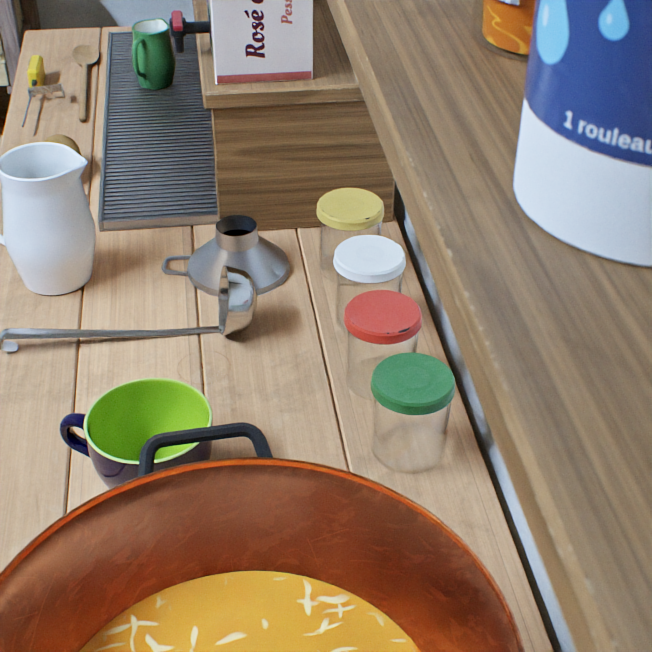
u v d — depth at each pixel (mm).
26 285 1362
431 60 581
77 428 1163
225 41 1329
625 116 389
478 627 726
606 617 288
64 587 768
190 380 1229
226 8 1304
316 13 1558
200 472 814
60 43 2004
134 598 812
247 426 841
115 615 803
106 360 1257
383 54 587
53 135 1589
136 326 1310
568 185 420
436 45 597
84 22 2769
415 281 1390
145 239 1467
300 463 813
